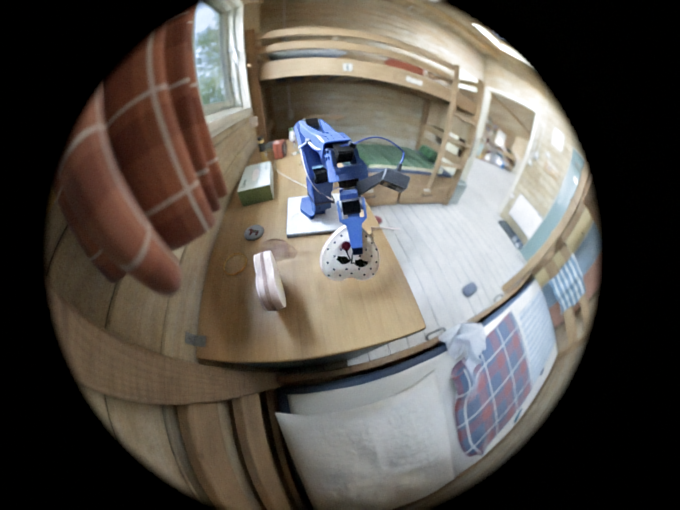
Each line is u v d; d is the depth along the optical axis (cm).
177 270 8.8
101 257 5.7
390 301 31.7
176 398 9.8
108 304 8.5
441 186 157.8
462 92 82.0
